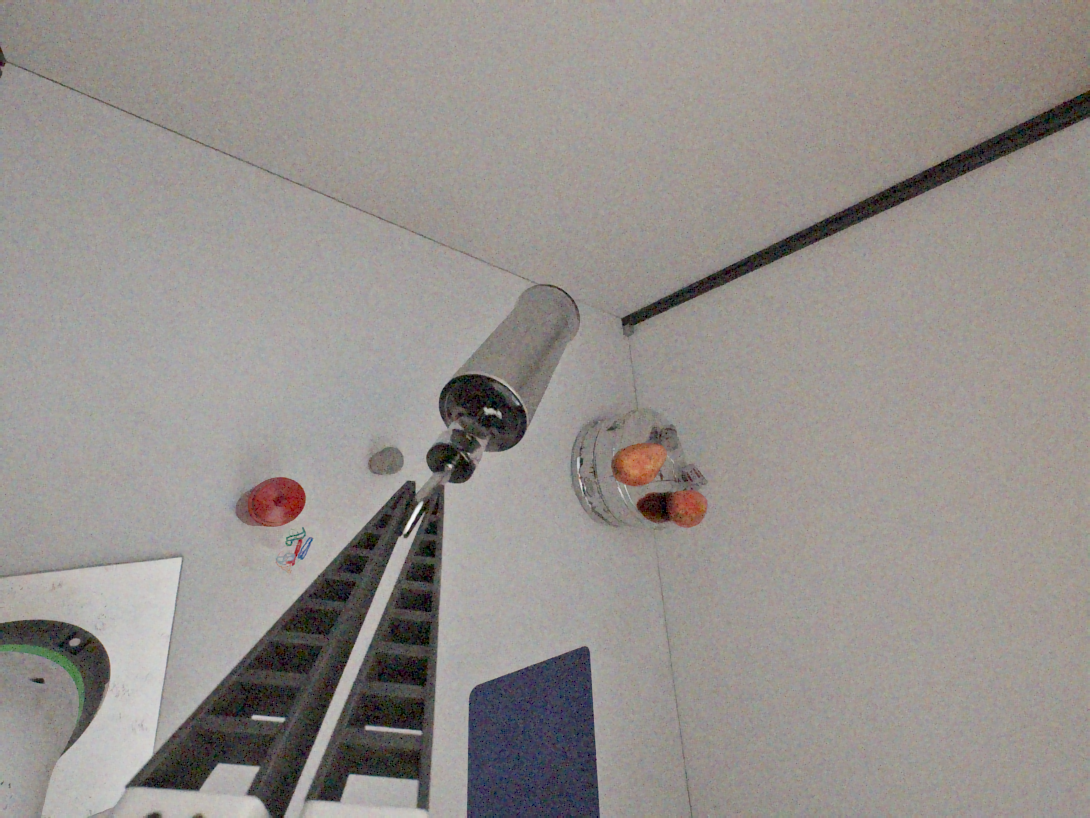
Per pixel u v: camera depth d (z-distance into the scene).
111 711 0.422
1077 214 0.647
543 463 0.933
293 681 0.117
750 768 0.912
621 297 1.172
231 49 0.493
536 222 0.832
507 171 0.700
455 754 0.656
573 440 1.020
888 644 0.759
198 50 0.492
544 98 0.579
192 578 0.495
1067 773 0.599
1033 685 0.630
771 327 0.979
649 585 1.094
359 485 0.650
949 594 0.707
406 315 0.778
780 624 0.897
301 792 0.519
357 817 0.095
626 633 0.991
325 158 0.650
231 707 0.117
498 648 0.750
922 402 0.759
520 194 0.754
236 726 0.106
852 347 0.851
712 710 0.988
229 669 0.499
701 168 0.725
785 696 0.876
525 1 0.467
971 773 0.668
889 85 0.600
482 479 0.810
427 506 0.189
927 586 0.728
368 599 0.156
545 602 0.846
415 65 0.524
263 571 0.542
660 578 1.132
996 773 0.648
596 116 0.612
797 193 0.806
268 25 0.472
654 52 0.530
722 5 0.485
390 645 0.130
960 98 0.630
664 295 1.179
